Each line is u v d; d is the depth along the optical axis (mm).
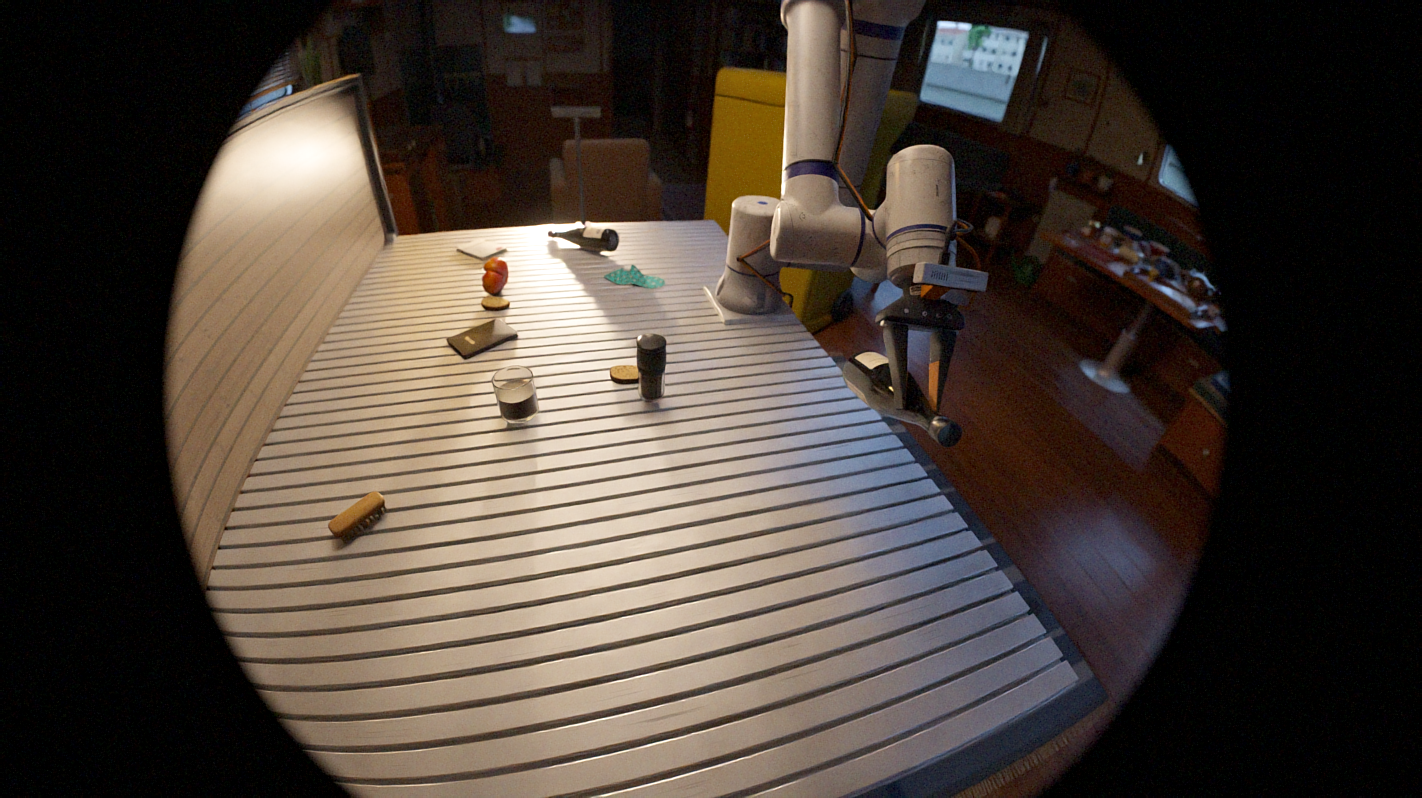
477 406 969
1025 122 3698
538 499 791
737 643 624
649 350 917
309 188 1072
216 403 695
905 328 622
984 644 630
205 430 655
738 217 1190
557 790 470
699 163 5855
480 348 1110
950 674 596
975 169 4084
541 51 4625
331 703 502
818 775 498
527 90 4828
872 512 815
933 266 555
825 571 719
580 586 674
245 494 731
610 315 1298
